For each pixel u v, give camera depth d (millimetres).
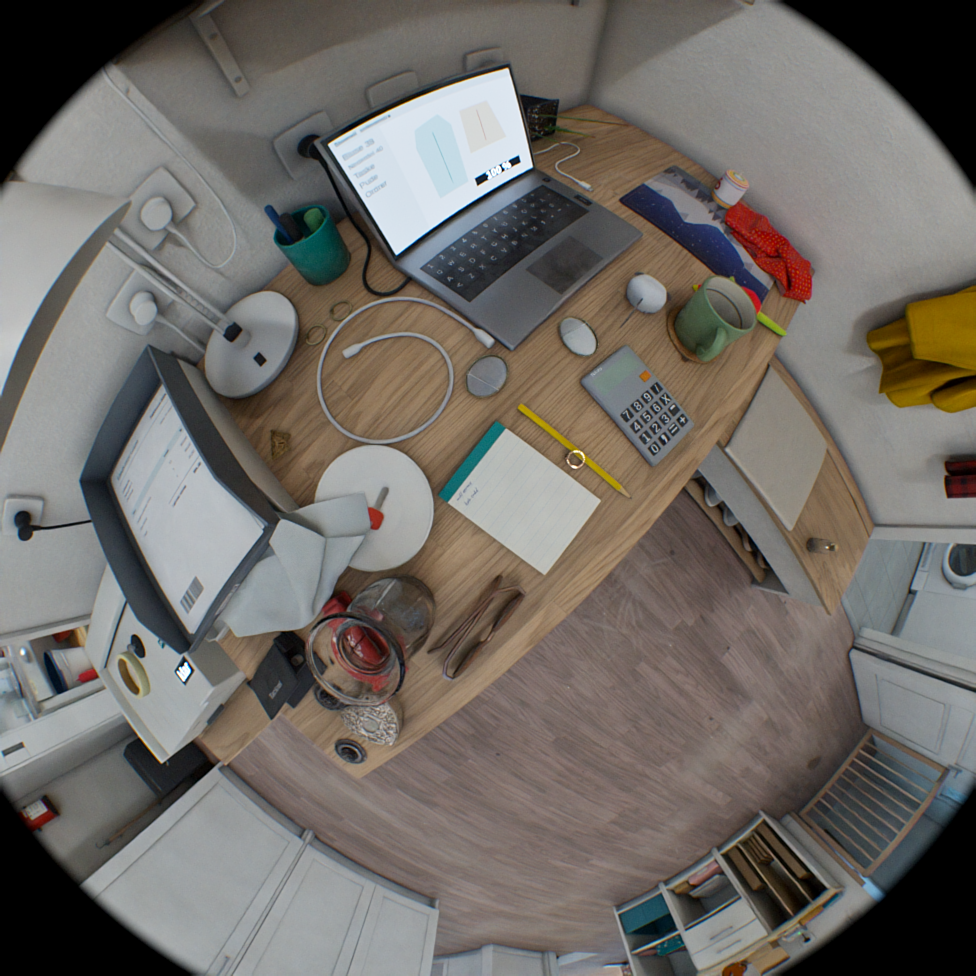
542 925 974
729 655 1089
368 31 128
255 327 384
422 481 378
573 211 401
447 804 1066
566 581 387
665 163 423
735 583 1105
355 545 366
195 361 413
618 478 392
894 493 537
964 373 155
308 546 342
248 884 505
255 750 1081
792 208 348
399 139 255
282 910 470
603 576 387
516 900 1006
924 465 392
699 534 1118
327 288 410
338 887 783
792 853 588
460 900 1009
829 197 254
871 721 912
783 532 678
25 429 161
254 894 472
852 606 1080
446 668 358
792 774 1025
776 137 237
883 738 778
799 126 177
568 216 401
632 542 388
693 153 413
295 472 397
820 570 662
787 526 663
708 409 396
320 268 371
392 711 350
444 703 380
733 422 686
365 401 400
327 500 381
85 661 809
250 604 374
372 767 374
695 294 331
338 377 402
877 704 844
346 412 400
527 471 386
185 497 329
